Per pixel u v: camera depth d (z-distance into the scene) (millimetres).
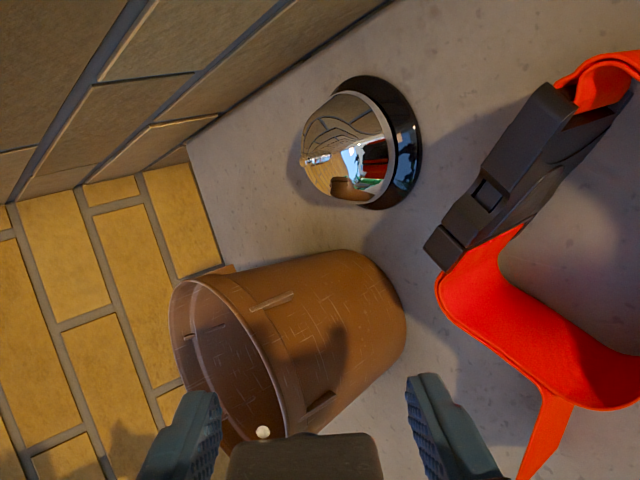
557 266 259
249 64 334
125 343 617
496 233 235
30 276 568
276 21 272
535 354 238
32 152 378
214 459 157
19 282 558
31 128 318
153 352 635
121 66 262
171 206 670
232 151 458
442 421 137
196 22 237
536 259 267
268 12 262
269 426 359
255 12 248
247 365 389
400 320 348
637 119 211
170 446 135
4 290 548
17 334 551
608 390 218
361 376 322
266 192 437
